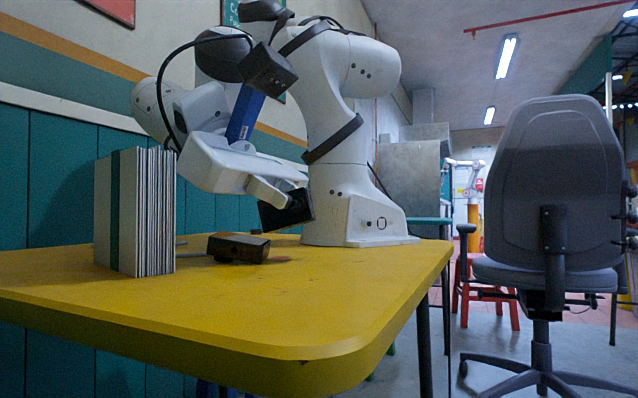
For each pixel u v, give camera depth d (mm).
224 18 1344
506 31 3770
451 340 2013
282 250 513
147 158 318
